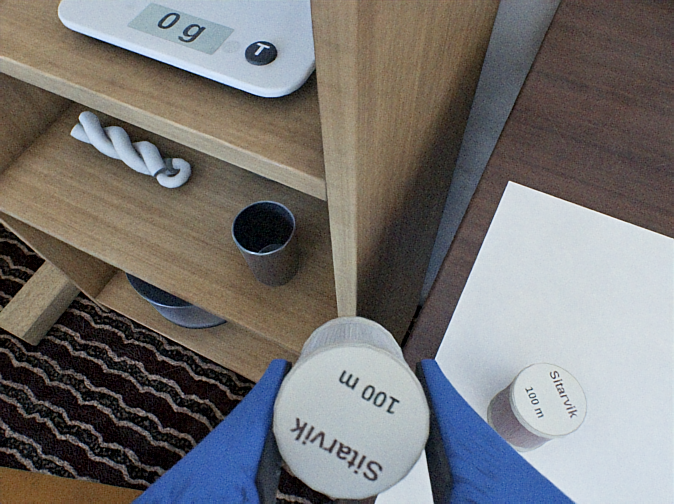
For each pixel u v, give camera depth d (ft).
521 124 1.018
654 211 0.909
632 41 1.132
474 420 0.296
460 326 0.809
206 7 0.975
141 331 3.470
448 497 0.254
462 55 1.211
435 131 1.280
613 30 1.151
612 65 1.096
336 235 0.957
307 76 0.888
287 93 0.876
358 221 0.891
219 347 3.161
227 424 0.293
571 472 0.700
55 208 2.268
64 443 3.119
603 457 0.709
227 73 0.883
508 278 0.849
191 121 0.909
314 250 2.131
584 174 0.953
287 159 0.861
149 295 3.260
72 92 0.989
